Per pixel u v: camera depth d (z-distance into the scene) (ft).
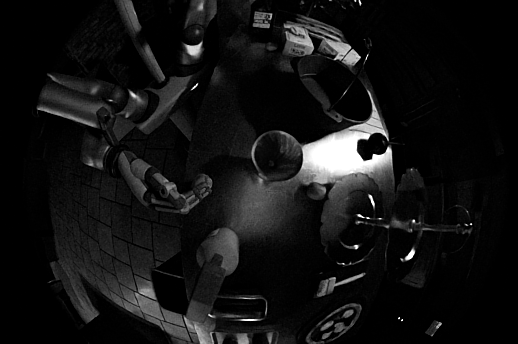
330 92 1.500
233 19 1.448
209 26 2.639
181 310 1.637
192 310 0.272
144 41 0.641
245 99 1.294
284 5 2.125
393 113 4.444
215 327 0.870
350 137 1.471
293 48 1.377
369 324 4.089
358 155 1.456
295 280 1.122
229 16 1.363
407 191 0.563
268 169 1.085
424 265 2.406
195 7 0.655
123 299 2.238
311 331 0.968
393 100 4.176
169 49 4.342
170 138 3.898
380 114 1.725
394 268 0.480
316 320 1.063
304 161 1.305
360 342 3.713
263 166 1.042
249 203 1.161
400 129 5.655
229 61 1.346
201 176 1.006
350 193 1.197
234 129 1.228
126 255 2.898
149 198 0.478
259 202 1.177
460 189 2.131
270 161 1.245
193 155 1.130
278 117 1.326
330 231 1.078
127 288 2.522
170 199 0.478
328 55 1.599
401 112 3.989
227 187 1.147
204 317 0.276
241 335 0.891
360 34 4.807
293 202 1.229
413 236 0.584
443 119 2.663
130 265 2.863
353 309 1.132
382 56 3.889
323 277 1.140
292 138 1.005
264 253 1.118
